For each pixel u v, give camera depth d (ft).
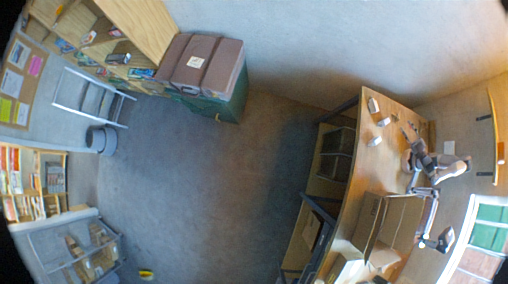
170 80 2.319
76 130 3.237
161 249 4.443
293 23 2.080
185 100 3.211
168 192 4.808
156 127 5.093
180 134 5.093
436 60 1.306
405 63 1.850
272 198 4.923
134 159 4.895
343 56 2.477
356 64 2.545
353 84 3.263
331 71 3.089
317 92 4.295
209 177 4.945
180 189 4.846
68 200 4.160
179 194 4.820
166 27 2.179
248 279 4.435
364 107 2.317
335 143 3.655
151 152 4.966
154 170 4.886
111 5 0.854
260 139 5.158
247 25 2.343
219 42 2.407
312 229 3.697
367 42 1.894
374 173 2.178
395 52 1.766
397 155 2.231
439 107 2.029
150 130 5.070
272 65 3.535
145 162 4.906
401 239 1.483
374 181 2.160
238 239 4.687
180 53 2.396
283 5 1.759
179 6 1.908
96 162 4.746
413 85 2.235
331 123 4.791
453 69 1.139
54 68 1.473
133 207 4.624
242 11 2.017
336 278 1.674
